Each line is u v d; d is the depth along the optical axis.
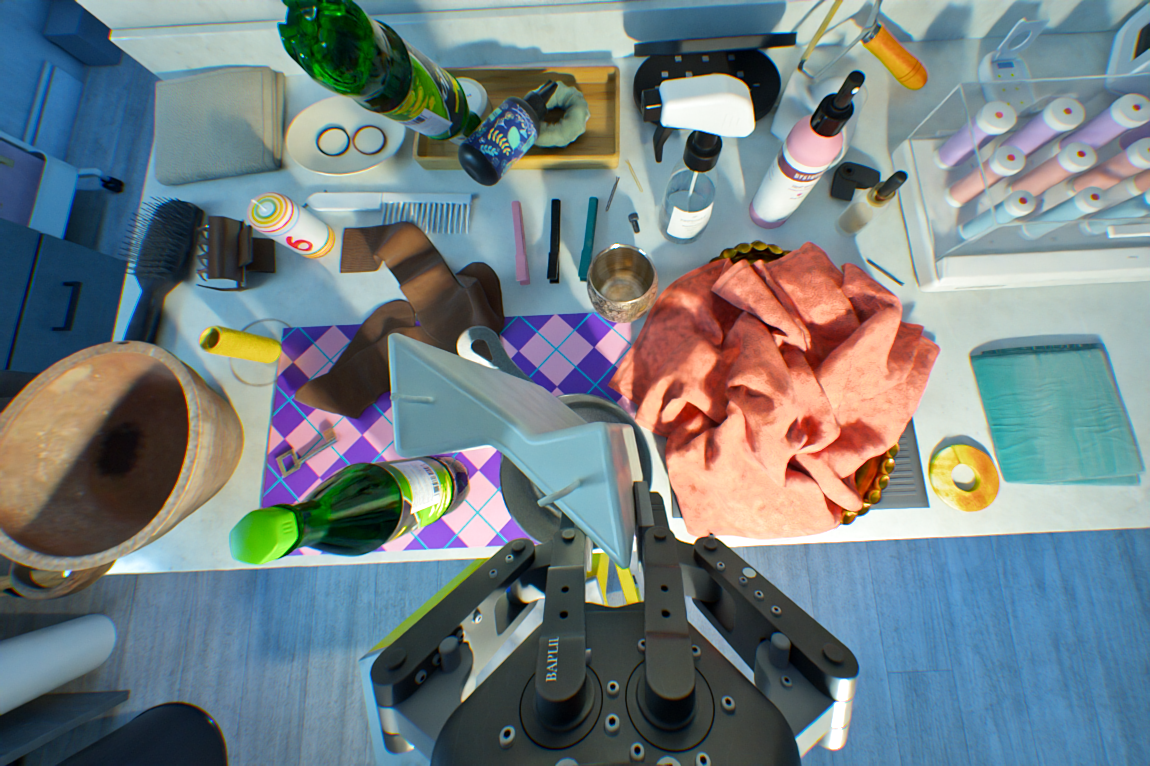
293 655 1.166
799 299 0.401
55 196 1.278
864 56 0.523
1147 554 1.182
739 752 0.083
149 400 0.428
